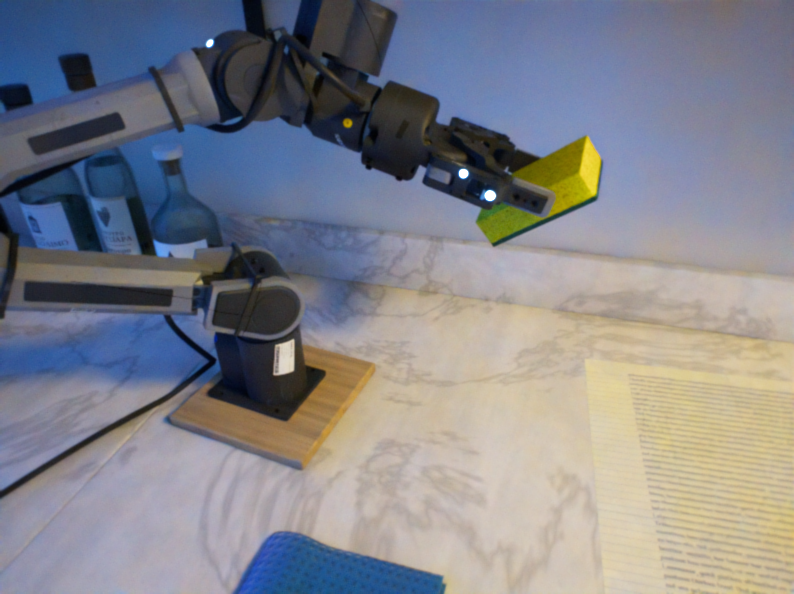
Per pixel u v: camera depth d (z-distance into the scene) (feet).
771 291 2.188
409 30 2.157
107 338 2.410
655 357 2.215
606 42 1.987
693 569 1.487
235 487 1.740
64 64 2.226
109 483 1.767
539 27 2.024
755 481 1.715
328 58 1.545
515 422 1.940
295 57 1.423
